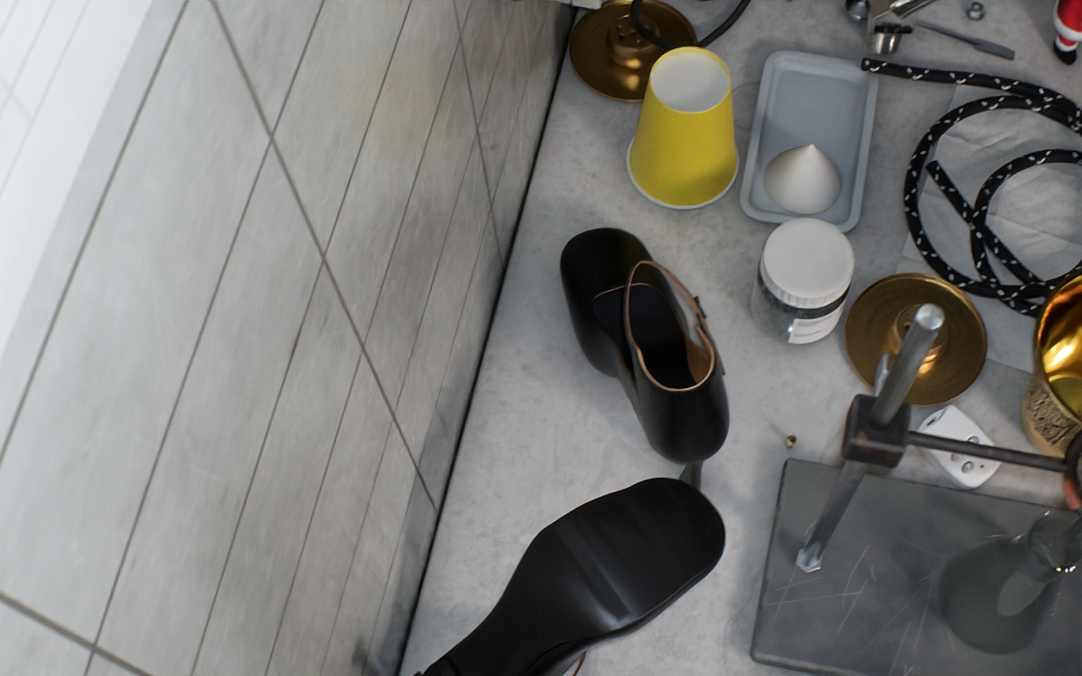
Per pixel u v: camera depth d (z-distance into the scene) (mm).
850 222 1028
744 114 1087
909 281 1013
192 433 482
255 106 483
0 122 317
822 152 1029
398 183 696
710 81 975
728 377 993
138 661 467
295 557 636
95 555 418
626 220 1052
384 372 740
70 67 345
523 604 795
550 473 970
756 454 968
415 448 851
